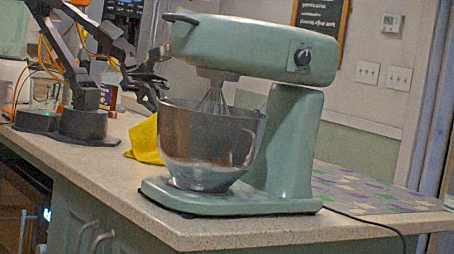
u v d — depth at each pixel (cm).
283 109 138.9
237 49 122.6
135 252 127.2
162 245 119.4
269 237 121.7
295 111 136.7
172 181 133.1
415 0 328.0
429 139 327.4
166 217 119.5
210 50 120.3
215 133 120.8
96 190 136.7
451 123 346.6
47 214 171.0
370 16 352.1
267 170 140.0
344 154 362.7
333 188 170.2
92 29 179.9
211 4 431.7
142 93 171.3
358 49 358.2
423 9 323.7
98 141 180.1
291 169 137.0
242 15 442.5
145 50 411.0
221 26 120.5
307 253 131.3
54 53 198.2
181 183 128.3
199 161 122.4
